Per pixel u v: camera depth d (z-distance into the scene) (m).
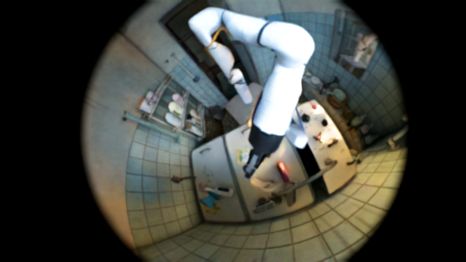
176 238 0.188
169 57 0.585
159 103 0.585
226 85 2.046
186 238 0.213
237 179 0.523
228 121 1.562
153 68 0.519
